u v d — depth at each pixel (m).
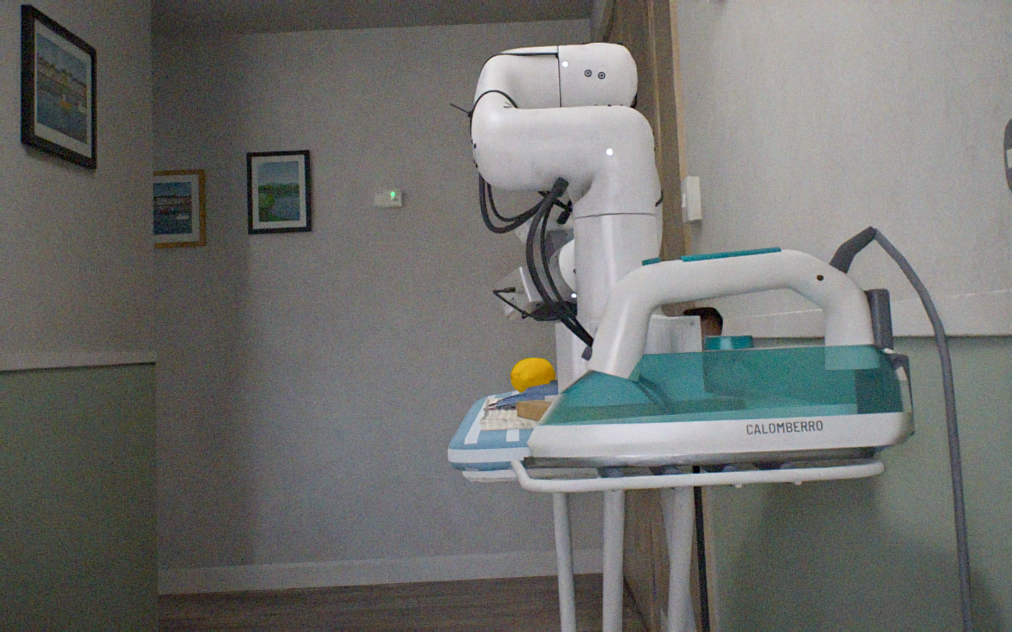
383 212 4.948
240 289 4.908
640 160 1.121
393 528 4.805
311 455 4.835
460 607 4.275
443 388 4.869
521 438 0.964
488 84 1.225
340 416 4.853
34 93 2.557
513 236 4.940
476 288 4.915
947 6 0.973
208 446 4.836
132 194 3.255
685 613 1.274
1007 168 0.730
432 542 4.800
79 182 2.860
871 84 1.186
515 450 0.957
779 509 1.707
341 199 4.953
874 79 1.175
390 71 5.014
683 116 2.472
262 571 4.768
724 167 2.025
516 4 4.777
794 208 1.534
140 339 3.267
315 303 4.904
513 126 1.127
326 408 4.857
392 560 4.781
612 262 1.105
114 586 2.973
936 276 1.027
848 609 1.360
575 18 5.029
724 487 2.171
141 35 3.401
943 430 1.026
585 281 1.119
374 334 4.891
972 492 0.966
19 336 2.477
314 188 4.957
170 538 4.795
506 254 4.932
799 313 1.504
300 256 4.925
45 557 2.557
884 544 1.211
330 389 4.865
